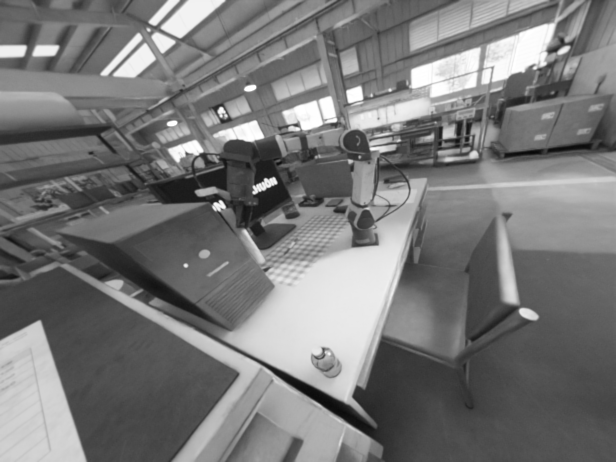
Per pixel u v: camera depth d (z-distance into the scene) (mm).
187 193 613
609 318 889
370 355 396
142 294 1163
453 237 1646
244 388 142
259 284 529
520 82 5634
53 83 6351
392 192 1094
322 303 501
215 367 157
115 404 148
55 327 250
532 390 736
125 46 9865
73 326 244
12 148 11490
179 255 362
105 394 157
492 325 392
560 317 936
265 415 160
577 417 657
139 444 123
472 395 759
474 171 2930
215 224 413
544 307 992
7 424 152
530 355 831
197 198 639
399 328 641
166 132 20246
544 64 4561
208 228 401
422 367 875
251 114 15153
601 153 2527
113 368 177
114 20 7739
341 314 460
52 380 179
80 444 130
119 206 8193
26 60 8863
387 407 781
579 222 1484
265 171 867
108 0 7358
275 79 12731
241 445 136
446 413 731
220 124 16849
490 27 8100
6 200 11345
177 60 11232
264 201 875
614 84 2669
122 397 152
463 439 667
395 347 974
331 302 498
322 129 8743
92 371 179
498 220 555
